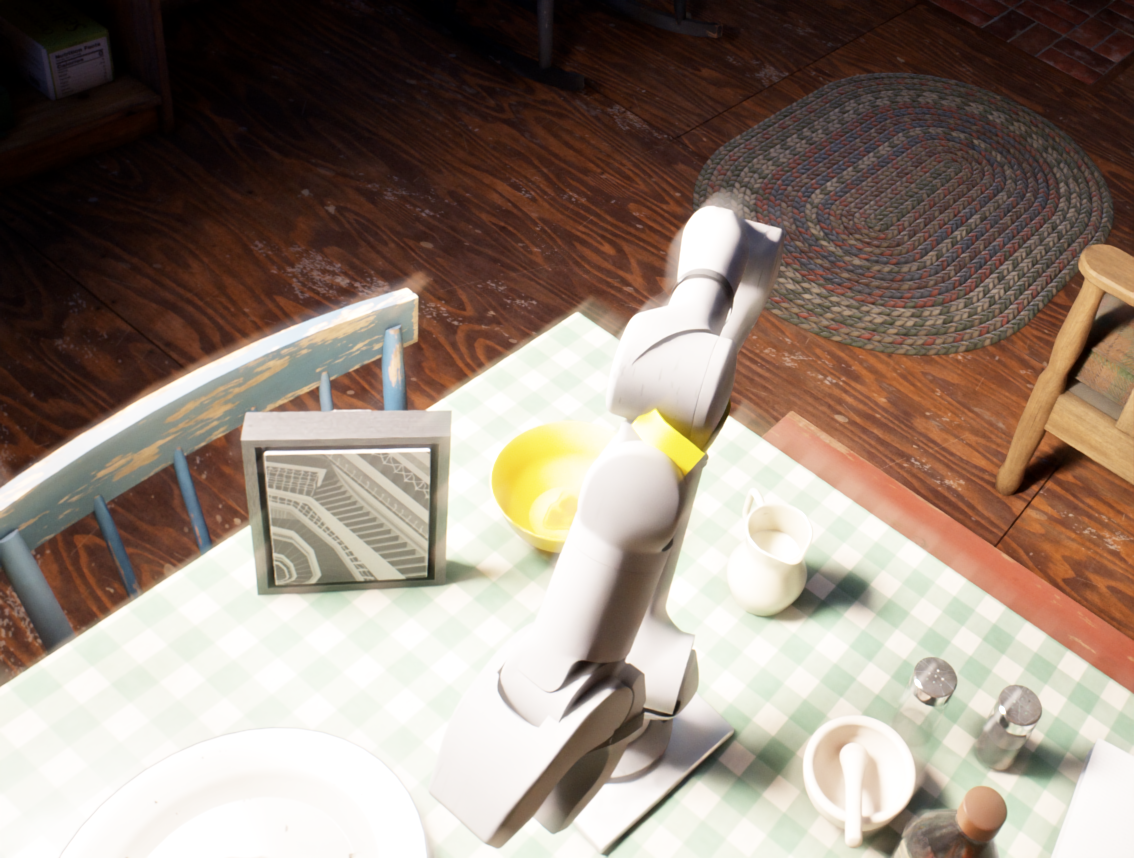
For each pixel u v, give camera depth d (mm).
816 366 2631
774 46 3577
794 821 1108
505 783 789
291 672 1103
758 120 3274
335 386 2296
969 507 2434
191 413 1171
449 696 1121
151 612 1115
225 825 994
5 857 945
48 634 1116
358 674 1116
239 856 979
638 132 3110
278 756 1029
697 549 1302
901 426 2556
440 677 1132
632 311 2626
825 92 3448
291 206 2625
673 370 785
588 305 2609
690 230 973
